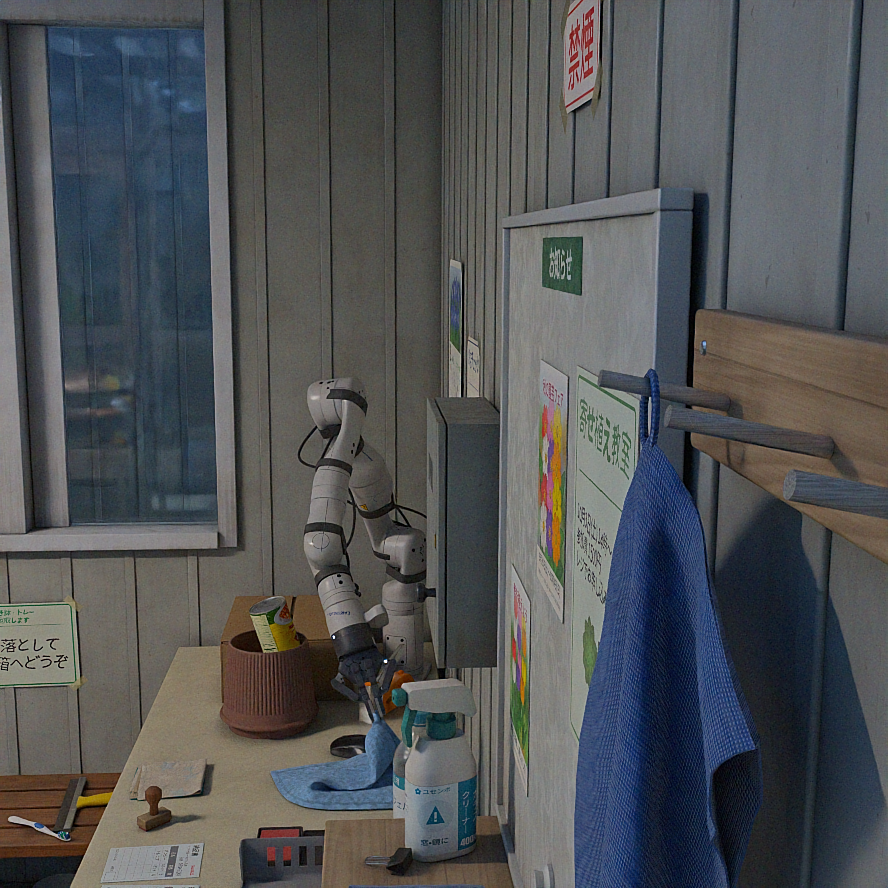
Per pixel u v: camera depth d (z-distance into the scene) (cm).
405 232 276.3
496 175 161.9
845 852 46.0
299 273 276.2
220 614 288.4
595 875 62.4
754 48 56.0
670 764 53.9
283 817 200.6
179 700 251.8
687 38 67.4
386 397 282.0
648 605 52.2
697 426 41.3
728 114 59.0
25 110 270.5
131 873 182.4
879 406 38.0
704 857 52.7
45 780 283.2
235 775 216.4
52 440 283.3
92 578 284.8
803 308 50.0
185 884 179.6
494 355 165.9
